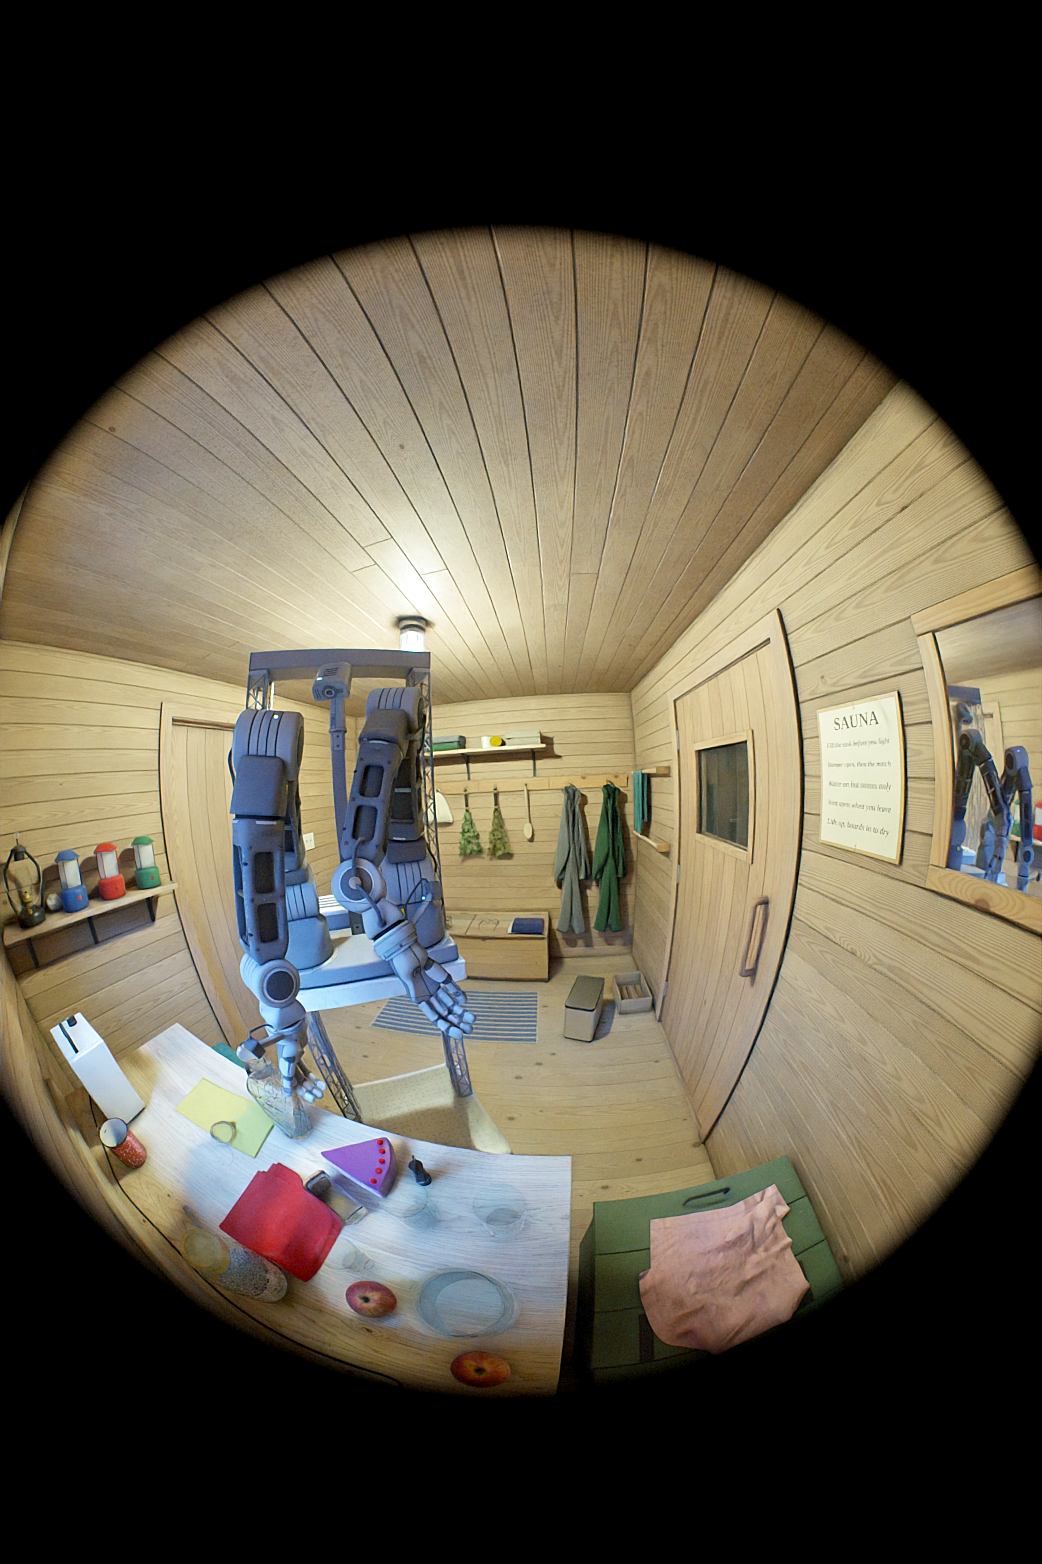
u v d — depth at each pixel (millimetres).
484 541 705
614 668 1834
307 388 142
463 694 2341
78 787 486
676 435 292
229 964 1300
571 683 2170
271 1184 212
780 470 272
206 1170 164
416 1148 391
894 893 315
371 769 456
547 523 635
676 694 1443
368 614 1028
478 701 2555
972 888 125
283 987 318
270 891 336
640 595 980
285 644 1097
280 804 343
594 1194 650
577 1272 306
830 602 393
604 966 2452
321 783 2238
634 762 2447
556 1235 209
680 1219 273
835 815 502
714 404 184
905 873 292
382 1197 261
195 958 1008
